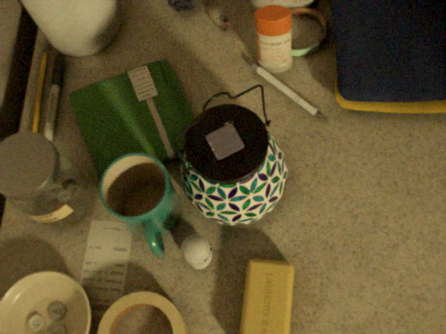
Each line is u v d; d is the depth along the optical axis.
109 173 0.650
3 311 0.672
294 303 0.658
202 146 0.602
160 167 0.643
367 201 0.695
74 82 0.811
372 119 0.736
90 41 0.797
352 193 0.701
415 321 0.636
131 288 0.687
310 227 0.691
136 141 0.743
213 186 0.610
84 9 0.743
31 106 0.804
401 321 0.637
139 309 0.676
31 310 0.685
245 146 0.599
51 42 0.813
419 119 0.728
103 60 0.820
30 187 0.608
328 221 0.691
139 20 0.840
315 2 0.805
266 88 0.771
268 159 0.615
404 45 0.731
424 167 0.703
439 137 0.716
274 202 0.658
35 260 0.715
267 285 0.640
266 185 0.625
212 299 0.671
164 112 0.755
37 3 0.712
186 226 0.709
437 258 0.659
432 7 0.748
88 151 0.766
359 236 0.679
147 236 0.623
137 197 0.725
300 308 0.655
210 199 0.628
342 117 0.742
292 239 0.687
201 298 0.673
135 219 0.619
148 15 0.841
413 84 0.707
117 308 0.655
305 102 0.745
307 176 0.716
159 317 0.670
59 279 0.683
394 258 0.665
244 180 0.597
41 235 0.727
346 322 0.644
